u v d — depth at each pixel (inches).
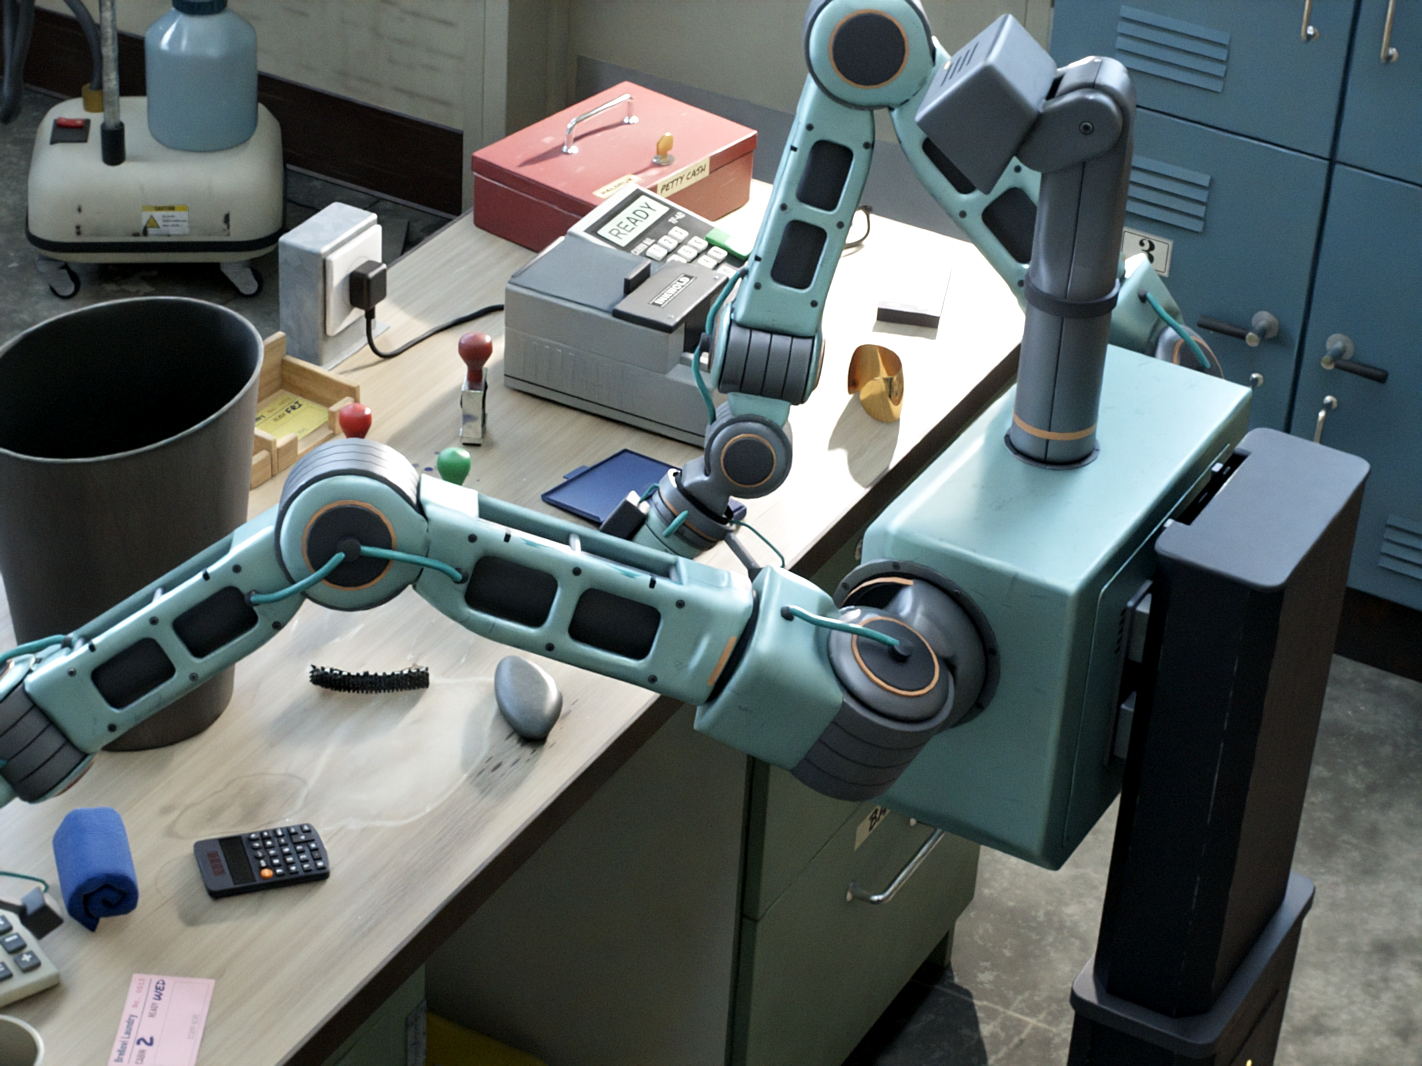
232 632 81.54
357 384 116.15
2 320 195.24
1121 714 89.45
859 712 81.57
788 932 124.90
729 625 81.57
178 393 101.24
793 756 83.12
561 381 117.93
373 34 206.19
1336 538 87.17
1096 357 86.77
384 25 205.40
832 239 96.07
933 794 88.62
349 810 97.51
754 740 82.92
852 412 119.42
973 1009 146.02
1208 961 90.41
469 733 101.19
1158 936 90.18
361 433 112.41
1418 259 156.75
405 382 119.55
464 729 101.35
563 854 124.85
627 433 117.27
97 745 81.70
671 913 123.36
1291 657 86.75
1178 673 85.72
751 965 122.64
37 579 95.00
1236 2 155.37
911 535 85.00
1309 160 157.30
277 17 209.56
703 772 119.11
